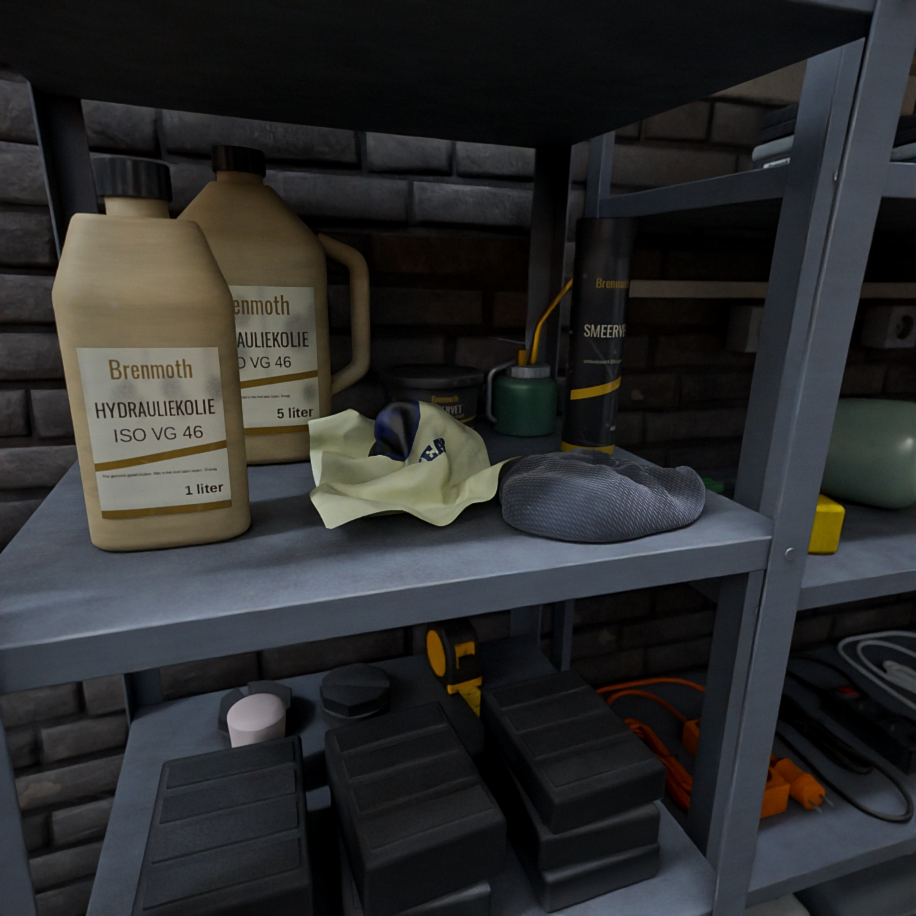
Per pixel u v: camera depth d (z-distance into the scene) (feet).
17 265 2.257
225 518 1.434
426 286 2.744
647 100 1.857
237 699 2.560
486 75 1.653
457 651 2.747
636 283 3.030
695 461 3.496
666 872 2.014
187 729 2.564
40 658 1.078
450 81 1.712
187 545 1.430
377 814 1.718
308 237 1.903
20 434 2.395
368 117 2.141
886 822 2.891
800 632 4.170
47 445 2.447
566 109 1.970
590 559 1.416
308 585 1.268
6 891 1.159
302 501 1.721
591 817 1.840
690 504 1.632
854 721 3.401
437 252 2.712
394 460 1.718
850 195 1.347
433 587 1.292
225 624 1.167
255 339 1.892
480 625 3.320
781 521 1.549
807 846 2.751
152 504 1.367
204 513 1.411
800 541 1.589
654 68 1.574
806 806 2.911
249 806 1.737
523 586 1.366
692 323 3.244
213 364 1.335
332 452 1.743
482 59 1.532
